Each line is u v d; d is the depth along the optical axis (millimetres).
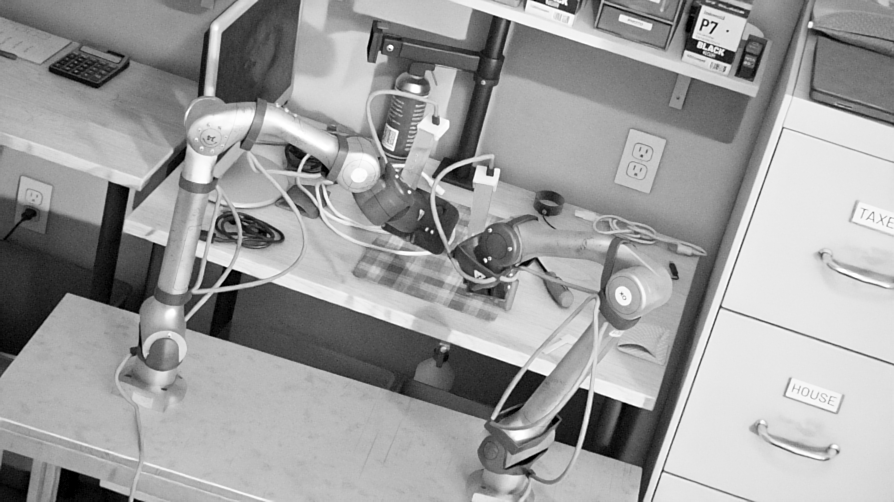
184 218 2765
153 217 3176
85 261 3949
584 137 3556
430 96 3601
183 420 2868
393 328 3828
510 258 2727
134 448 2777
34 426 2768
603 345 2676
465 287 3210
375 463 2885
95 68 3599
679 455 2987
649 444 3788
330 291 3107
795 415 2907
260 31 3220
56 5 3723
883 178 2719
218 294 3788
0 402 2800
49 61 3615
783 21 3371
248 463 2810
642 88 3488
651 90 3486
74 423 2797
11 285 3893
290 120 2724
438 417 3038
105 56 3651
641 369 3109
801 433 2917
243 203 3271
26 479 3643
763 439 2899
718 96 3458
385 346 3850
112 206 3370
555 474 2972
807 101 2702
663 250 3513
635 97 3499
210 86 3026
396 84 3524
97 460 2769
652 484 3021
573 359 2708
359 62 3610
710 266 3599
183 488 2762
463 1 3230
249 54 3189
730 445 2957
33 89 3493
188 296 2850
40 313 3900
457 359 3820
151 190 3839
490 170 2916
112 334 3030
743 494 2987
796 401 2898
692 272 3461
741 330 2873
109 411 2844
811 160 2736
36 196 3907
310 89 3658
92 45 3669
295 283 3118
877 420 2877
